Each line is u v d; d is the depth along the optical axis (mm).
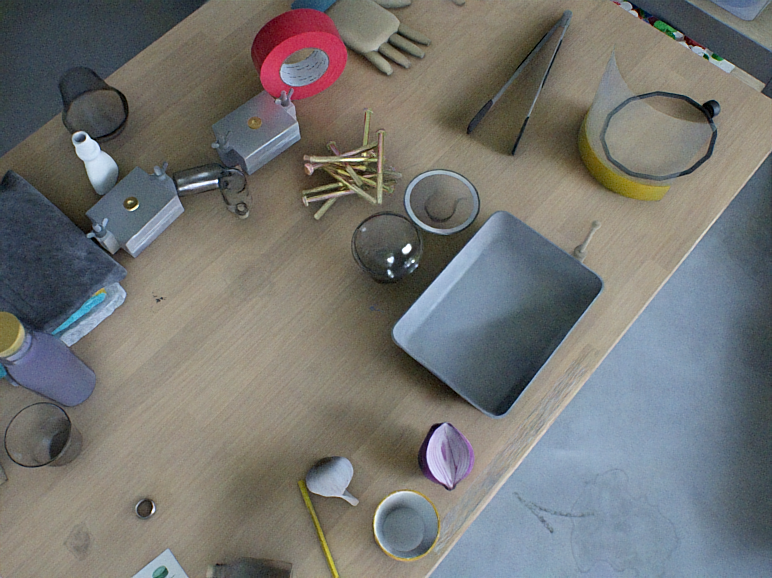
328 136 1117
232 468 909
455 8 1226
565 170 1094
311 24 1029
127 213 1008
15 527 878
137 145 1107
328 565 858
